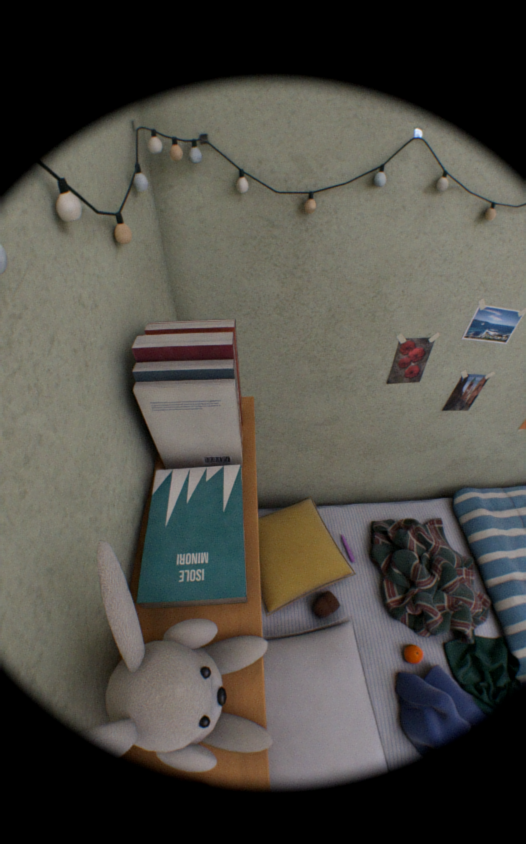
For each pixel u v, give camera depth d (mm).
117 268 379
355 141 467
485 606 982
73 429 281
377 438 1077
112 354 368
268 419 973
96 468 322
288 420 982
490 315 732
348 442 1084
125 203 393
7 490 193
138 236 449
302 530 1097
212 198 528
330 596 1006
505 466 1281
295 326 738
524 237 583
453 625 916
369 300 697
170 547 392
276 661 833
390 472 1247
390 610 988
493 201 532
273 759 664
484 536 1114
